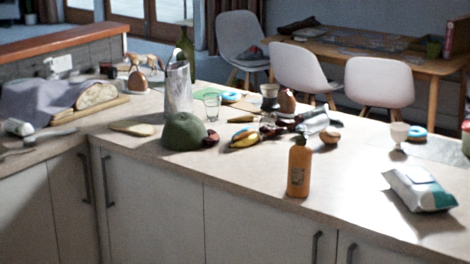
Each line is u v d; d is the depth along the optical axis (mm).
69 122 2684
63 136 2537
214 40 6890
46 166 2464
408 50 4378
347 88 4156
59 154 2498
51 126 2633
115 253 2752
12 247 2412
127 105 2883
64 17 8758
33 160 2375
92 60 3374
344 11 5988
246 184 2129
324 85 4320
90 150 2622
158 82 3197
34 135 2448
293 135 2535
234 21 5349
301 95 5752
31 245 2486
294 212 2016
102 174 2556
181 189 2348
